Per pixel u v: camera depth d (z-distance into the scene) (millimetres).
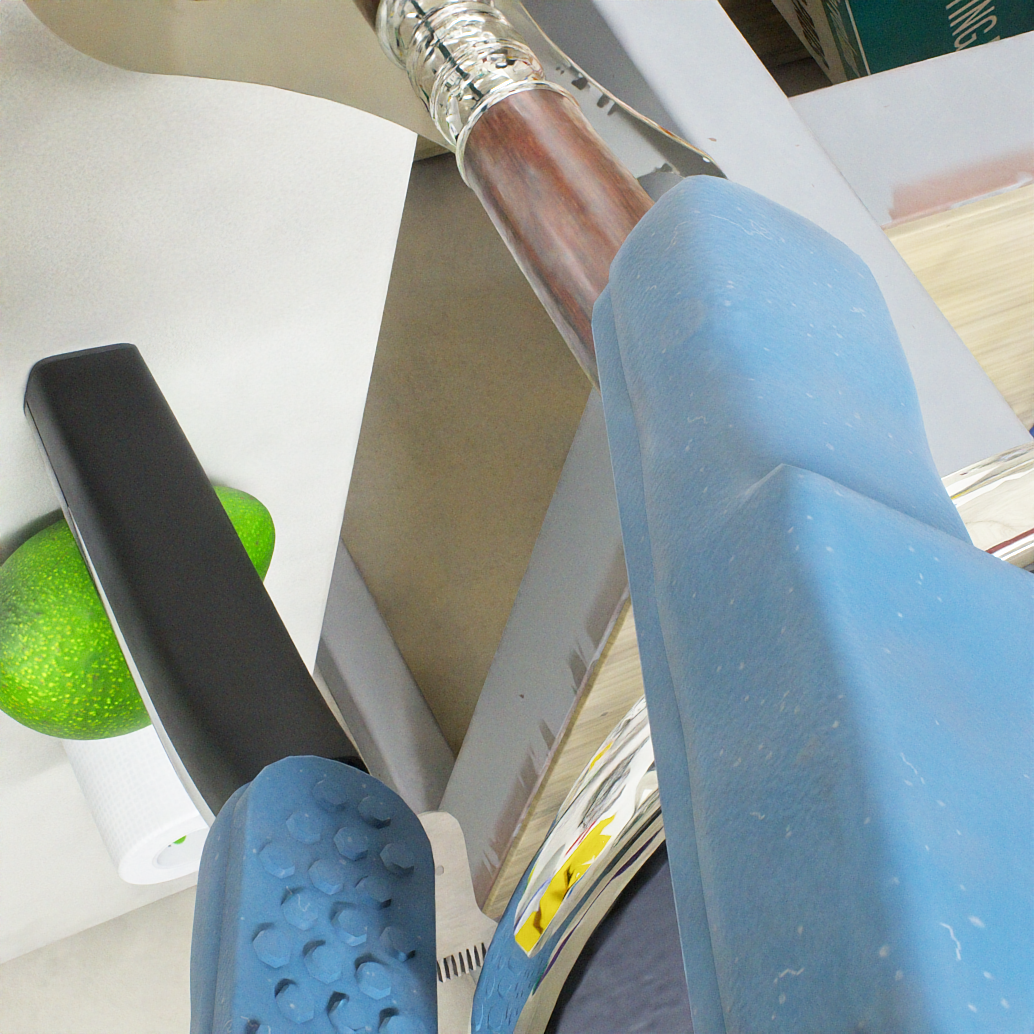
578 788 135
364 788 158
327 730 397
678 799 90
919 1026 68
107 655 468
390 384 951
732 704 87
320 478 552
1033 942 74
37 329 432
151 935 785
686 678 92
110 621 427
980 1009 70
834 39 853
